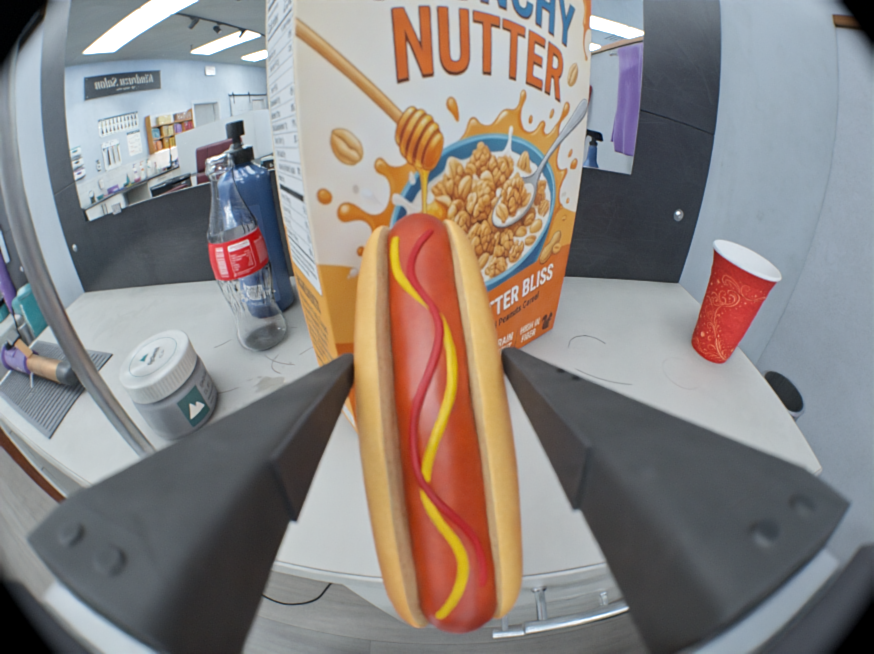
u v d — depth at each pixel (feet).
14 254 1.029
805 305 1.295
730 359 0.869
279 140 0.428
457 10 0.351
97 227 1.083
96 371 0.338
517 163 0.589
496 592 0.243
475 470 0.286
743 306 0.706
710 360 0.863
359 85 0.349
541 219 0.717
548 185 0.677
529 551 0.478
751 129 0.912
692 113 0.874
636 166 1.037
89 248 1.146
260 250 0.788
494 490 0.269
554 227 0.765
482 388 0.307
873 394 0.654
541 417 0.236
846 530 0.566
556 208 0.735
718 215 1.198
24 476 1.864
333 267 0.463
